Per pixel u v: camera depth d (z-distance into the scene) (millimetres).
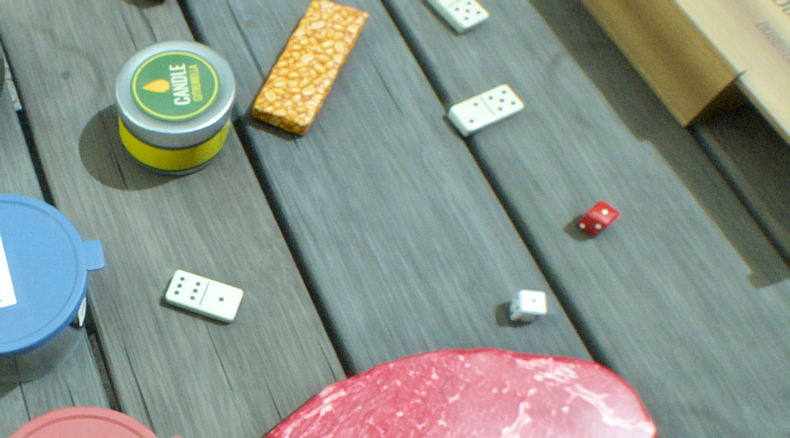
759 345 440
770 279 455
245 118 521
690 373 436
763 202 474
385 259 475
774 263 458
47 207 422
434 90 533
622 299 456
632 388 435
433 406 417
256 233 487
